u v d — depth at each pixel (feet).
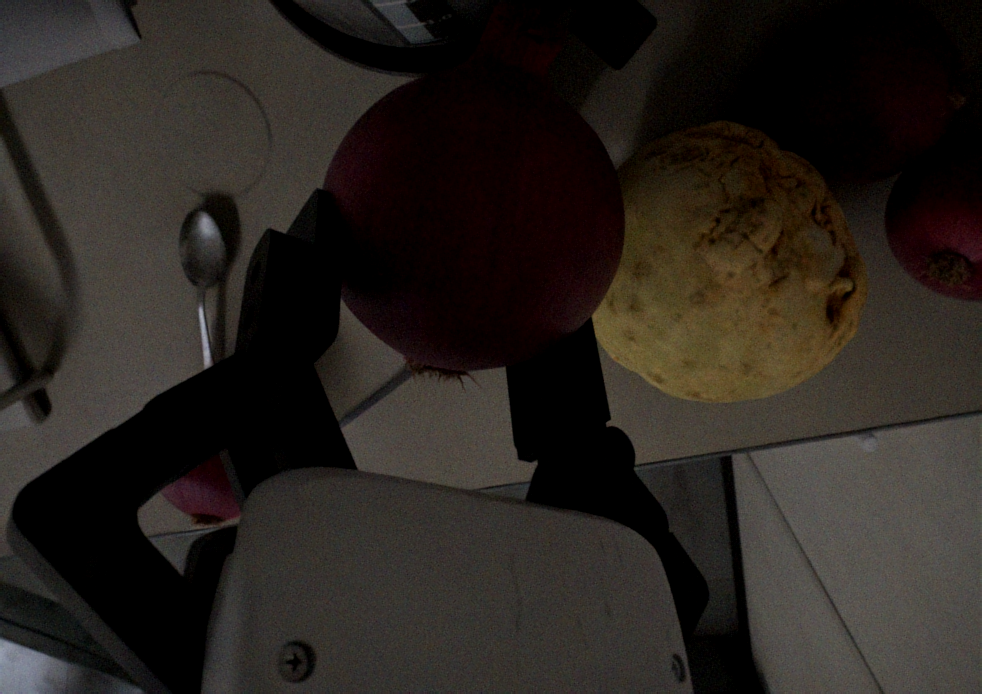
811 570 2.802
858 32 0.816
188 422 0.365
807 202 0.786
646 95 1.059
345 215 0.464
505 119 0.444
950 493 1.525
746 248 0.757
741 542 4.407
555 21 1.033
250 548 0.325
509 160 0.435
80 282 1.288
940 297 1.126
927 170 0.926
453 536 0.384
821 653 2.894
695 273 0.786
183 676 0.316
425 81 0.475
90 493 0.329
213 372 0.392
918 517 1.714
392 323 0.484
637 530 0.557
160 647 0.316
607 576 0.440
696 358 0.839
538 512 0.437
